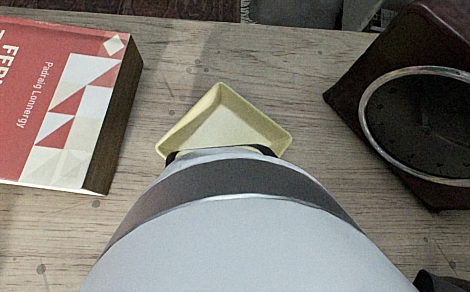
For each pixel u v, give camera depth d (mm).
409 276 184
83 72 179
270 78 230
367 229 193
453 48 119
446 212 200
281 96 225
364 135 209
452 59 123
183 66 229
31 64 179
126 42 189
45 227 180
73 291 169
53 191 188
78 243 178
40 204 185
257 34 245
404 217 197
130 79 203
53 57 181
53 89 173
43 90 173
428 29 123
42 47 184
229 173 52
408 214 198
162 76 225
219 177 50
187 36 240
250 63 234
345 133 217
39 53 182
